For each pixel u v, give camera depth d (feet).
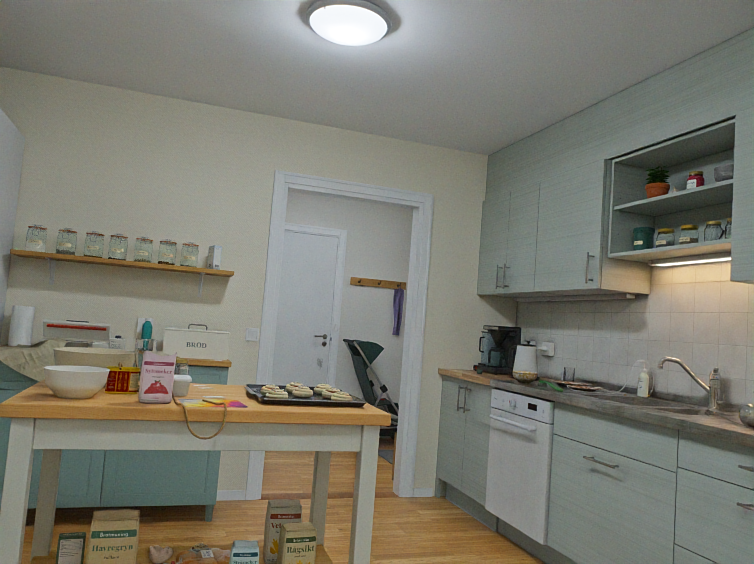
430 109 12.235
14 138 11.003
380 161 14.138
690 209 10.235
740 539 6.791
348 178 13.868
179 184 12.671
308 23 8.889
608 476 8.845
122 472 10.766
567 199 11.680
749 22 8.141
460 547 10.945
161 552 7.153
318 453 8.249
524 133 13.240
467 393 13.135
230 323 12.882
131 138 12.408
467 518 12.696
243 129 13.149
